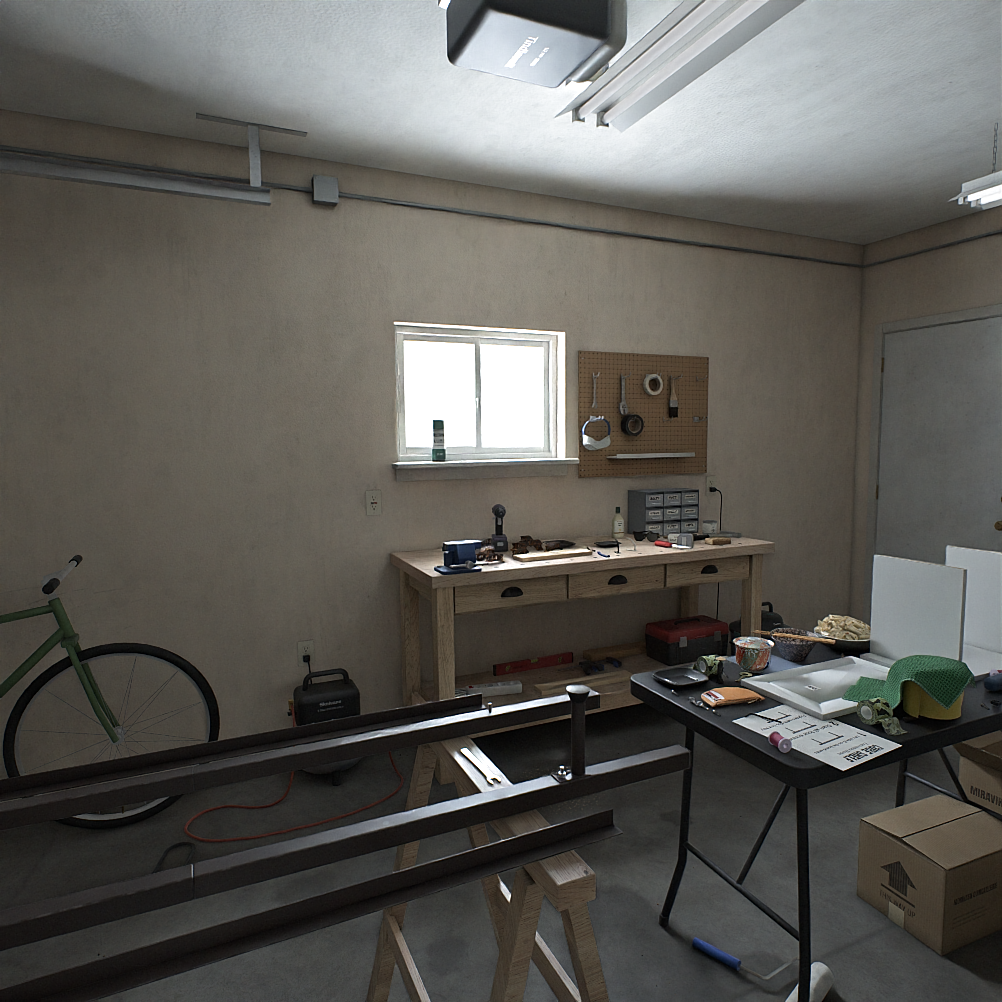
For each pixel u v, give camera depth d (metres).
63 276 2.568
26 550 2.591
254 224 2.830
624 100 1.894
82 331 2.608
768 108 2.505
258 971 1.806
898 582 1.947
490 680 3.265
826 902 2.050
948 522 3.924
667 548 3.222
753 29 1.557
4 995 0.825
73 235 2.571
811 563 4.364
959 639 1.798
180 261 2.727
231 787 2.764
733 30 1.581
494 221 3.271
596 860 2.264
